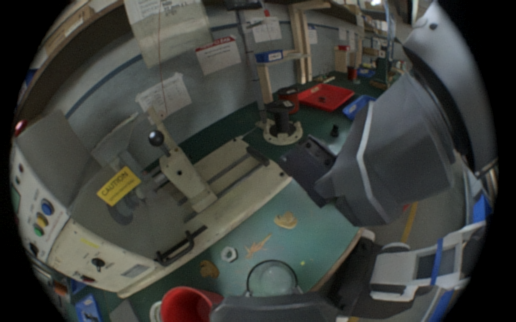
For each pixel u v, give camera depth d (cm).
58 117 8.4
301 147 14.0
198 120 65.2
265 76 59.3
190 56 46.6
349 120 49.0
